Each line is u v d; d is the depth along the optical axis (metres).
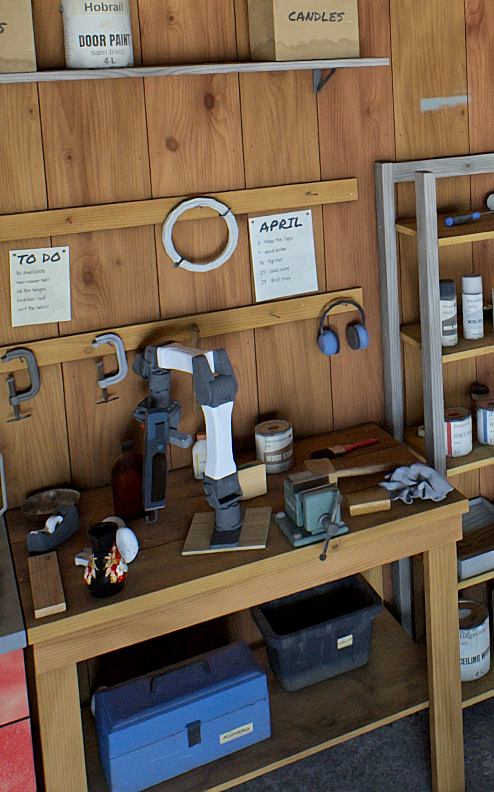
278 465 2.886
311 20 2.759
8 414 2.696
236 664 2.701
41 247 2.698
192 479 2.863
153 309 2.865
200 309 2.934
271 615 3.011
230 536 2.487
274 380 3.071
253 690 2.646
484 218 3.199
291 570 2.475
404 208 3.241
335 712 2.774
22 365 2.682
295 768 2.971
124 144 2.781
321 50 2.785
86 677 2.869
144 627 2.302
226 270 2.962
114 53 2.526
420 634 3.428
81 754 2.295
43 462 2.754
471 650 3.183
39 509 2.681
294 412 3.115
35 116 2.660
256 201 2.966
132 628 2.288
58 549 2.487
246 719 2.640
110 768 2.460
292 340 3.088
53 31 2.662
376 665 2.976
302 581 2.493
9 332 2.678
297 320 3.090
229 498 2.548
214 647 3.056
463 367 3.413
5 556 2.461
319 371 3.144
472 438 3.214
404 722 3.156
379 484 2.747
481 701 3.244
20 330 2.692
